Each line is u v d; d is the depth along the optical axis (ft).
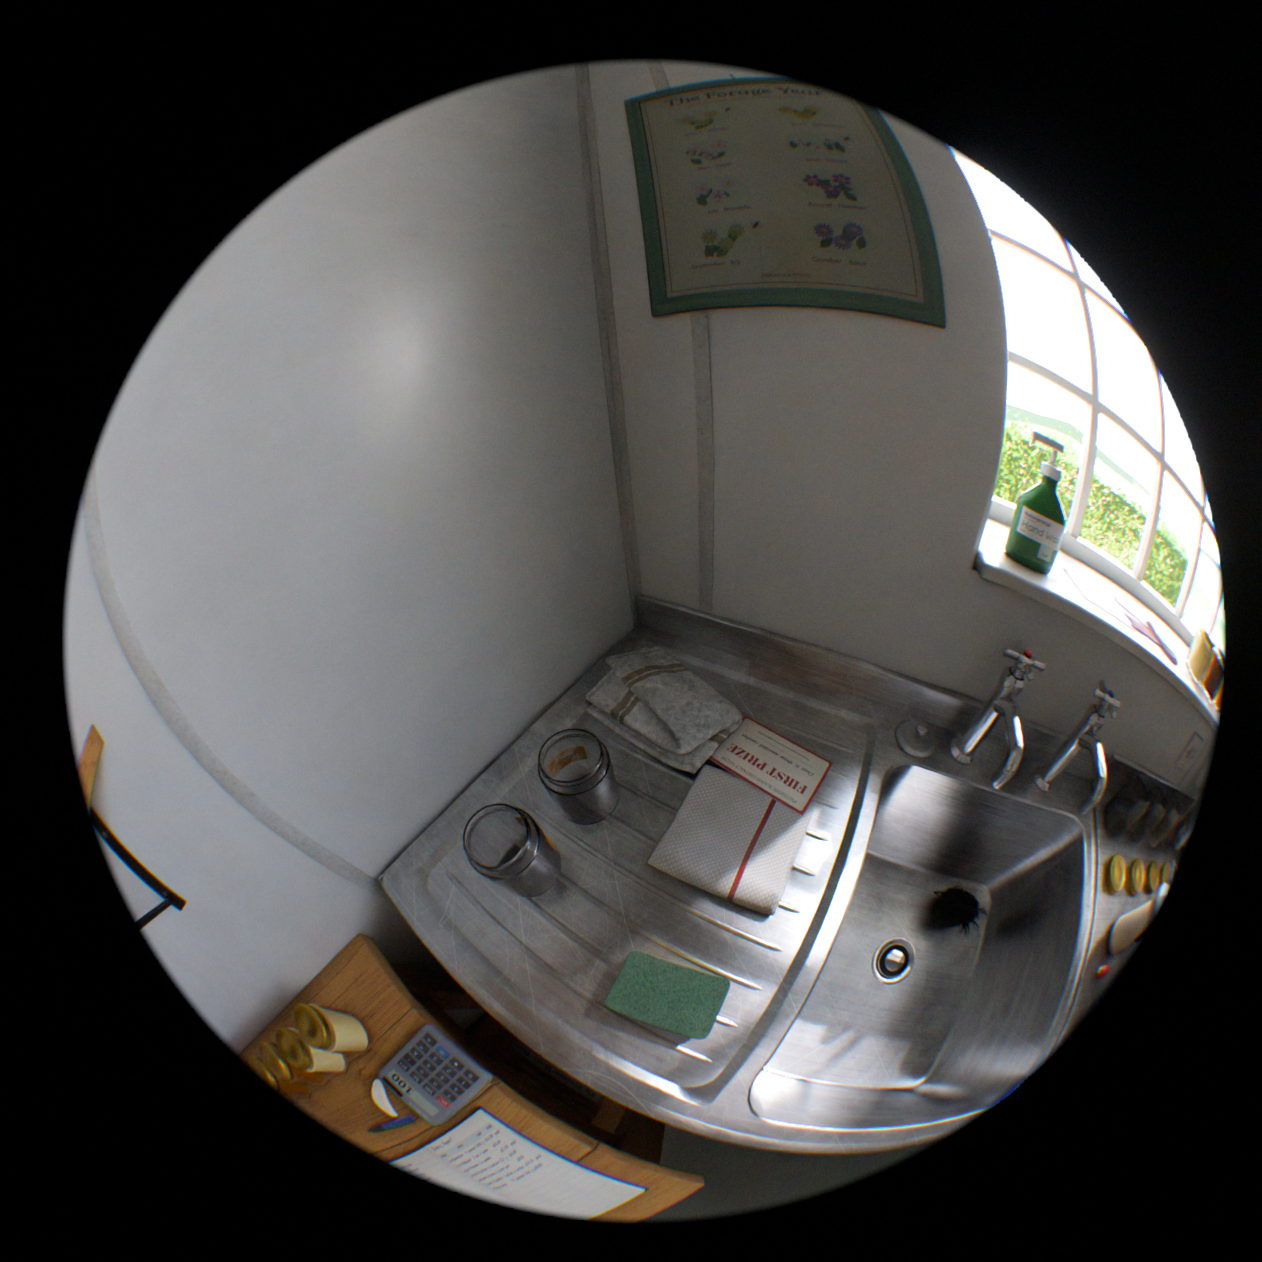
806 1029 0.915
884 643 1.382
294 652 0.682
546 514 1.369
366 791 0.959
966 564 0.981
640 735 1.533
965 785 1.090
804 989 0.662
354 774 0.912
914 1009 0.779
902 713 1.436
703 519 1.573
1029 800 0.879
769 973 0.744
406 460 0.820
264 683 0.606
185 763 0.345
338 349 0.485
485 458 1.048
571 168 0.536
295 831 0.693
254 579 0.533
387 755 1.024
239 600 0.504
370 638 0.896
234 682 0.517
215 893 0.323
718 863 1.023
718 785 1.294
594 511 1.603
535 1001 0.705
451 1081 0.419
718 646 1.908
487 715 1.409
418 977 1.055
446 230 0.472
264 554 0.543
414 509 0.903
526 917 0.948
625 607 2.076
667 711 1.503
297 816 0.711
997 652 1.035
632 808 1.283
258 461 0.442
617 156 0.501
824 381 0.946
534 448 1.200
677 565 1.822
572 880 1.063
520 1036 0.582
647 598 2.026
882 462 1.000
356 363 0.553
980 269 0.289
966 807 1.124
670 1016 0.611
